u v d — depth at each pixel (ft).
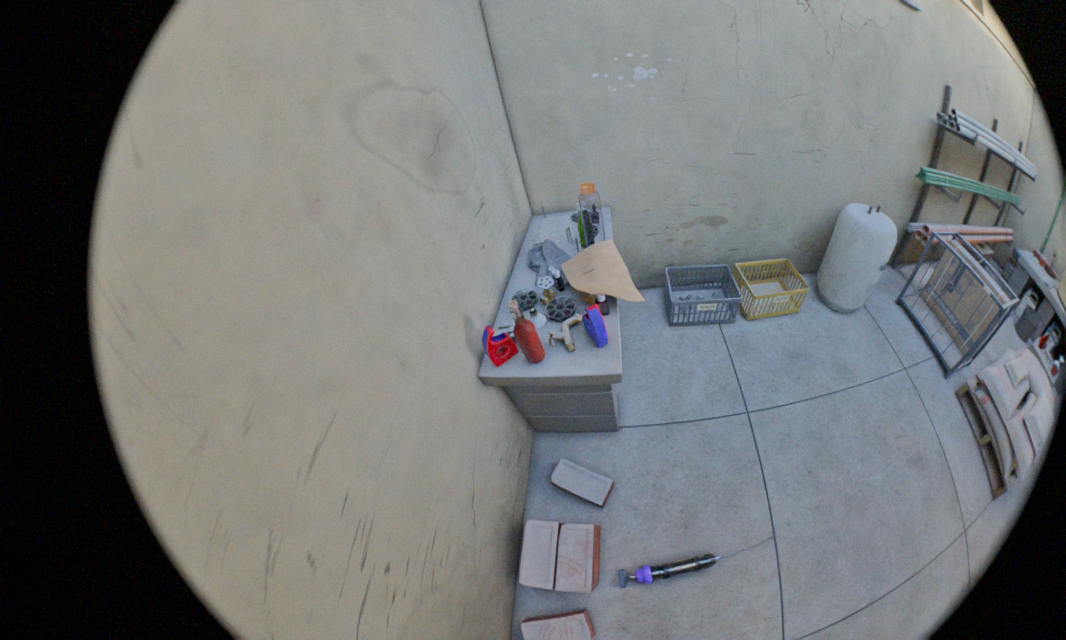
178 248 0.350
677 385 4.339
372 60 1.276
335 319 1.173
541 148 4.285
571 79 3.555
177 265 0.348
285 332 0.860
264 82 0.595
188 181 0.357
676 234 5.220
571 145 4.241
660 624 1.794
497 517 2.448
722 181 4.449
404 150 1.762
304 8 0.622
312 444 0.869
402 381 1.634
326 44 0.877
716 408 3.898
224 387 0.507
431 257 2.119
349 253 1.300
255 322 0.708
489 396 2.848
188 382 0.348
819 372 3.841
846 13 2.051
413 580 1.099
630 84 3.562
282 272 0.868
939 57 1.604
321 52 0.865
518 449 3.367
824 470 2.683
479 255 2.974
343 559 0.736
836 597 1.275
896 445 2.401
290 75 0.727
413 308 1.853
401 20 1.437
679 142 4.091
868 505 2.011
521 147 4.276
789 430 3.311
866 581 1.210
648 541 2.673
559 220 4.780
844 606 1.108
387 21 1.296
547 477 3.531
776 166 4.130
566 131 4.092
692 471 3.272
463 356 2.461
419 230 1.974
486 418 2.702
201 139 0.372
